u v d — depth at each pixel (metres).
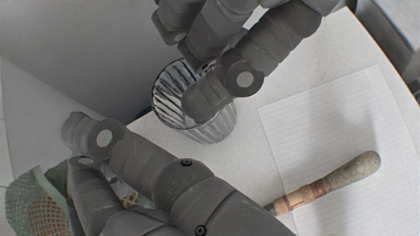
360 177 0.311
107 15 0.696
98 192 0.108
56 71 0.774
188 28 0.150
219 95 0.131
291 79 0.385
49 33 0.654
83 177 0.118
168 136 0.409
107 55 0.818
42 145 0.654
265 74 0.129
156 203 0.099
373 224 0.309
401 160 0.319
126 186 0.175
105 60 0.832
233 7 0.108
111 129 0.115
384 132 0.334
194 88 0.133
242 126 0.386
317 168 0.346
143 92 1.055
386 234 0.301
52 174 0.385
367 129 0.341
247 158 0.373
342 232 0.317
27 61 0.690
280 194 0.351
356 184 0.328
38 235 0.345
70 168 0.127
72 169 0.126
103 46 0.781
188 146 0.398
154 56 0.914
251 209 0.087
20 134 0.592
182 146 0.400
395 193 0.311
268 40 0.120
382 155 0.327
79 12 0.647
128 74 0.933
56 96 0.820
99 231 0.090
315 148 0.353
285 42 0.121
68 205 0.136
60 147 0.724
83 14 0.658
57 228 0.335
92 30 0.714
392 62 0.942
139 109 1.140
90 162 0.132
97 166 0.131
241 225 0.081
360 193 0.324
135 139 0.111
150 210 0.097
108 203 0.102
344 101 0.358
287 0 0.112
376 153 0.311
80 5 0.631
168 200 0.095
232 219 0.083
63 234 0.334
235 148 0.381
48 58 0.720
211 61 0.146
